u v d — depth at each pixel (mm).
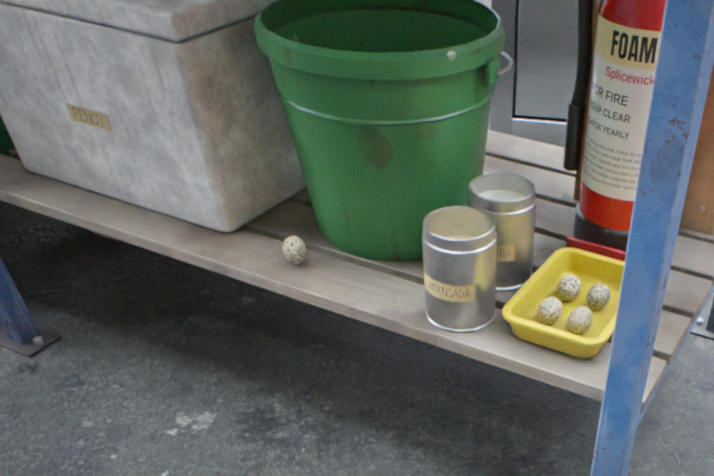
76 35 754
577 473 942
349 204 775
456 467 939
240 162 826
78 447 933
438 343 740
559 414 1021
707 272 842
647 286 554
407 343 1121
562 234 890
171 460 925
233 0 745
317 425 983
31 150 905
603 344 734
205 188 815
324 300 773
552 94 1557
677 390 1071
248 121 816
